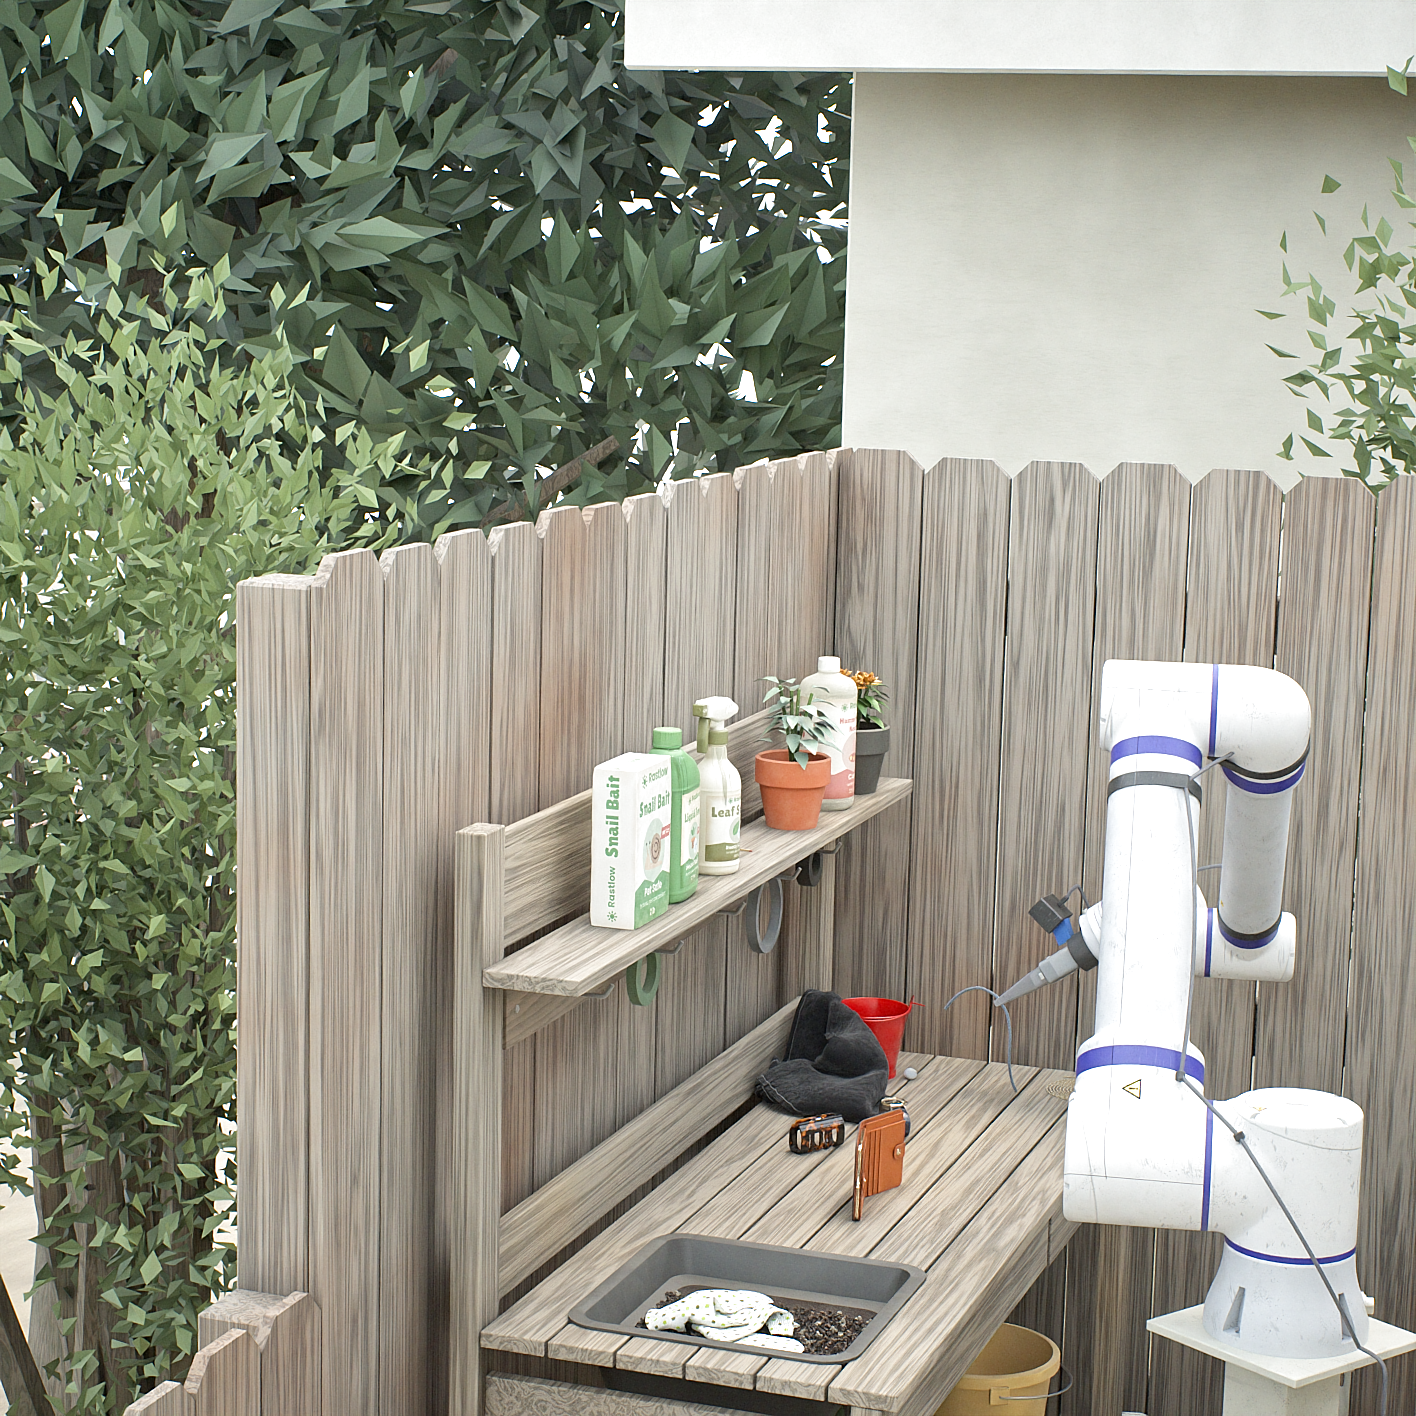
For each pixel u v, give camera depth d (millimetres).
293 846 3397
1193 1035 4995
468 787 3746
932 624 5041
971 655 5026
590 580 4070
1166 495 4881
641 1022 4383
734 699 4653
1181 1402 5092
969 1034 5122
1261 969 4456
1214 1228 3758
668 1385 3717
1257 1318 3726
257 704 3386
